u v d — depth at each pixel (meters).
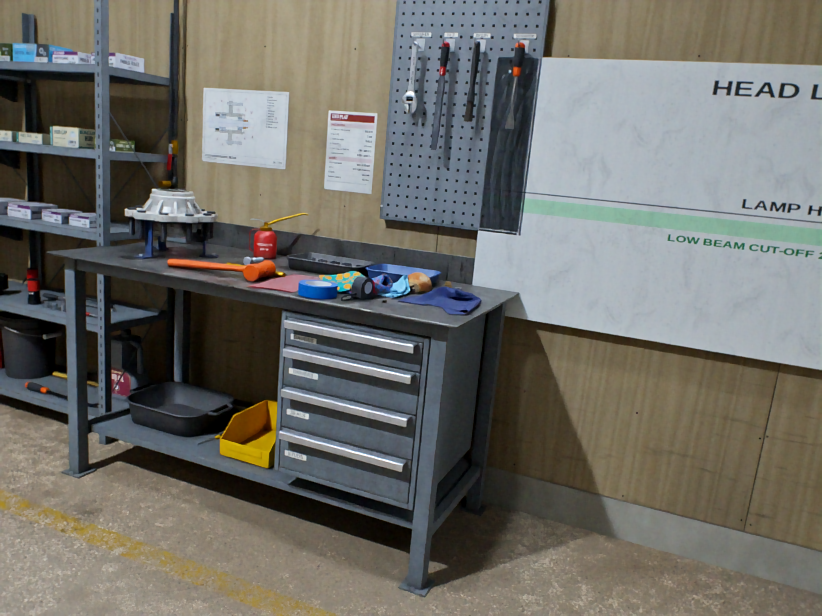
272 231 2.742
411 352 1.956
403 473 2.074
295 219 2.849
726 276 2.206
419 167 2.554
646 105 2.213
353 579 2.150
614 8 2.237
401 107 2.542
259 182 2.888
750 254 2.167
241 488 2.659
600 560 2.382
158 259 2.495
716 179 2.169
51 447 2.858
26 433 2.967
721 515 2.377
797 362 2.167
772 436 2.270
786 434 2.252
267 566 2.177
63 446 2.877
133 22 3.003
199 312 3.133
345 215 2.754
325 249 2.781
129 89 3.074
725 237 2.187
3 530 2.240
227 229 2.954
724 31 2.126
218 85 2.886
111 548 2.196
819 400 2.196
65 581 2.014
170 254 2.628
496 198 2.459
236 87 2.853
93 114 3.182
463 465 2.592
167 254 2.622
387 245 2.675
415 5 2.455
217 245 2.973
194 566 2.142
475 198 2.490
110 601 1.946
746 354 2.222
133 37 3.017
